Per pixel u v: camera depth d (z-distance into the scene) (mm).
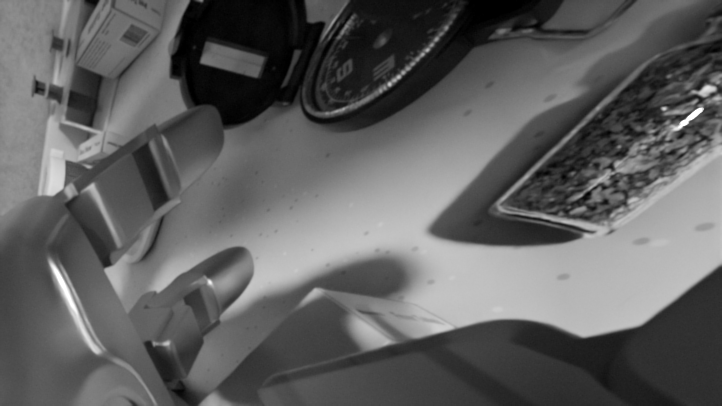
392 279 110
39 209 50
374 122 115
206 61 208
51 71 404
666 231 66
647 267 68
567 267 77
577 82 76
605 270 72
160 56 265
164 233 251
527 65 83
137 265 294
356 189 121
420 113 104
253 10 128
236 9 127
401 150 108
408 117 107
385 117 112
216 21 129
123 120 335
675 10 66
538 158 81
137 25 261
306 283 139
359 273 119
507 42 87
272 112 158
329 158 131
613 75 72
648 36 68
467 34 88
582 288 75
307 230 139
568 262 77
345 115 115
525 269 83
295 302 144
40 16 367
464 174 94
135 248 291
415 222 104
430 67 95
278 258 153
